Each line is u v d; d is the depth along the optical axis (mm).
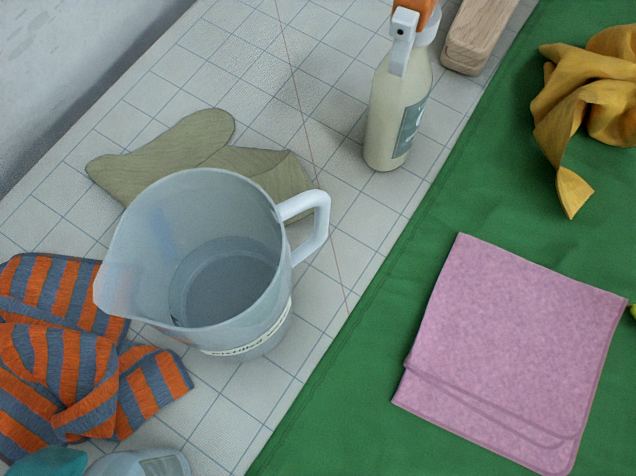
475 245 496
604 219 513
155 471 338
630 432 437
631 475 424
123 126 558
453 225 512
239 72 585
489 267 490
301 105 568
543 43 600
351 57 593
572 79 501
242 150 543
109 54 597
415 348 451
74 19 526
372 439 436
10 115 521
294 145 548
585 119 549
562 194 501
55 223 515
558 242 504
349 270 495
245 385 454
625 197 523
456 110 565
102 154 545
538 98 526
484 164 537
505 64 588
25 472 219
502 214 516
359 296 485
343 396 450
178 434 439
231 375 458
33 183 532
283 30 609
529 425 437
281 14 619
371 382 454
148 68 588
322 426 441
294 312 479
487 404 443
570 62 499
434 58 593
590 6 623
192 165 533
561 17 616
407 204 521
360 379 455
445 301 477
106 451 434
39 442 435
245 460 431
